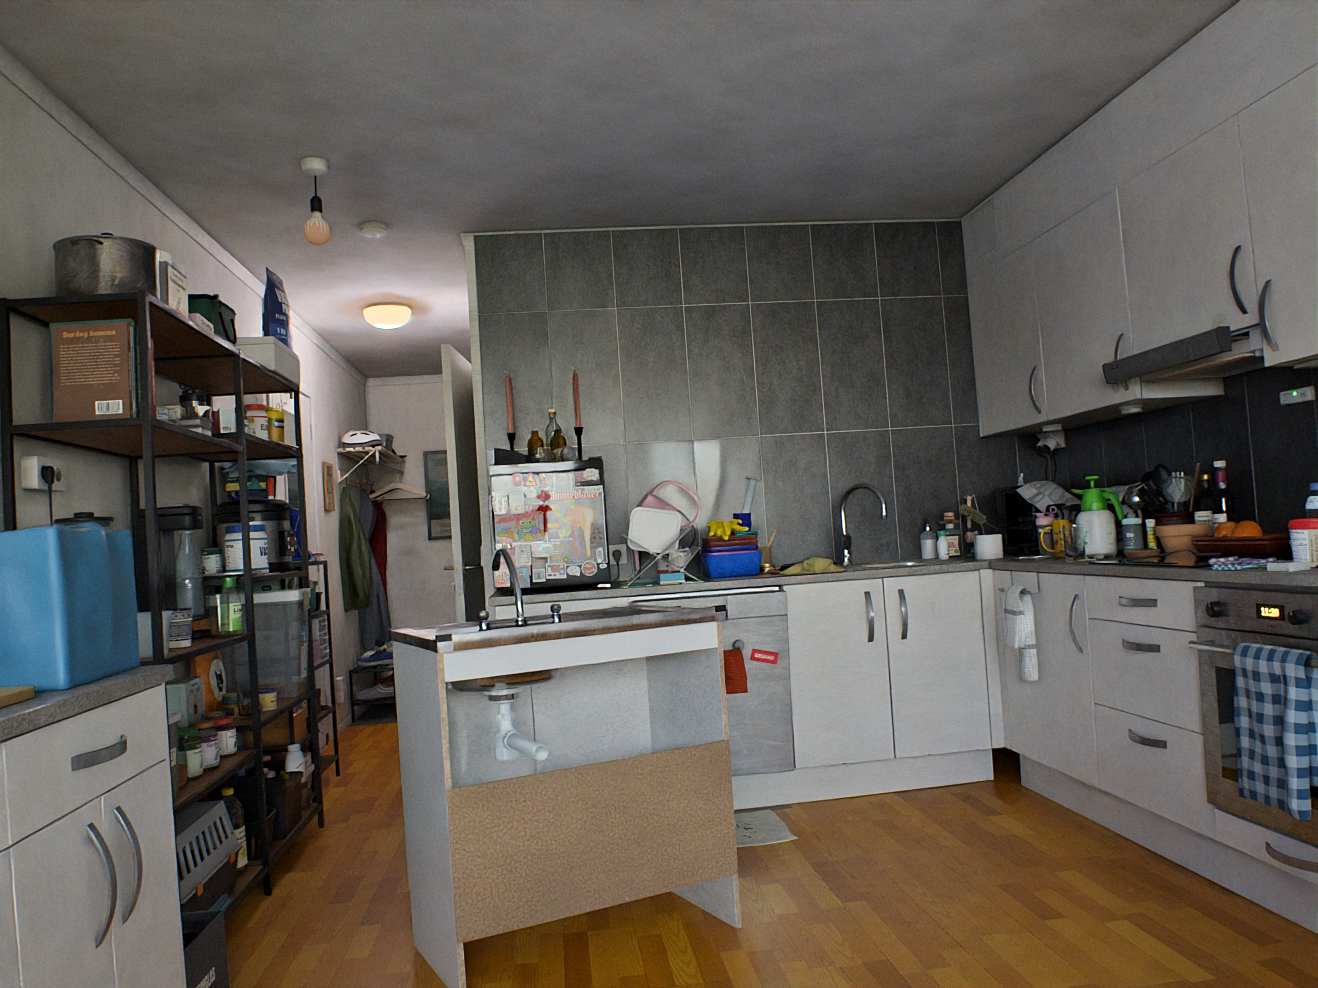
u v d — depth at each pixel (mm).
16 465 2519
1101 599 3153
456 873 2349
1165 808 2857
